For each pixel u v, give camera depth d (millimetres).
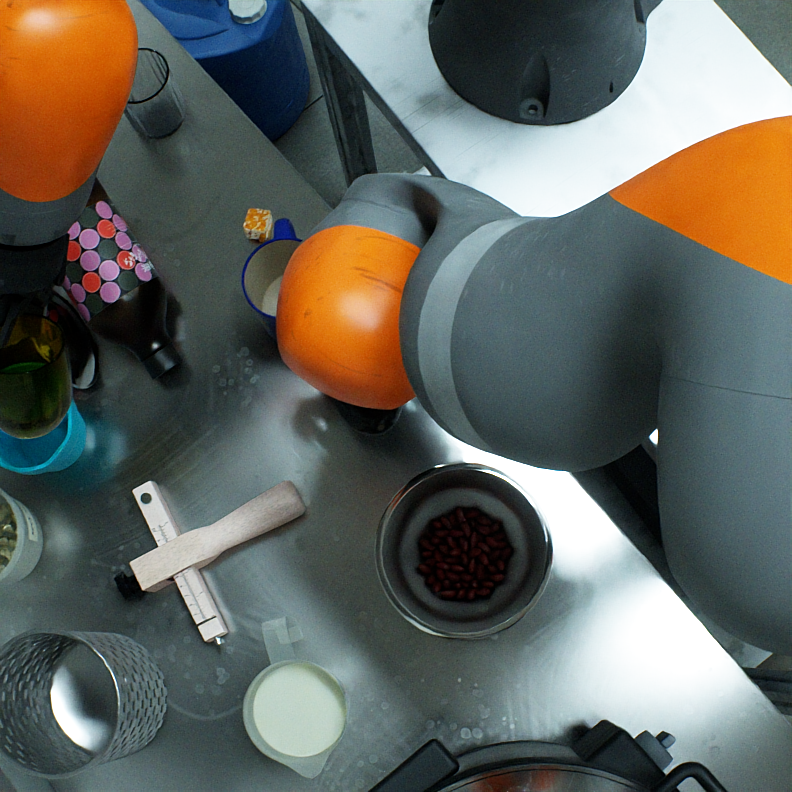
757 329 401
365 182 770
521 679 1061
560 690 1056
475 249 590
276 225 1085
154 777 1059
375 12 1227
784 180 407
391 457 1115
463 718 1056
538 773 794
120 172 1199
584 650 1063
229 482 1119
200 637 1087
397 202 750
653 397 546
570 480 1100
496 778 795
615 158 1173
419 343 604
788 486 394
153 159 1200
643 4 1172
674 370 440
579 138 1180
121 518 1117
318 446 1121
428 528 1088
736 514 409
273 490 1079
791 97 1178
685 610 1065
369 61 1213
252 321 1153
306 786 1050
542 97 1172
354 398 741
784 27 2084
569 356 524
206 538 1070
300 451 1121
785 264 397
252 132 1200
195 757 1061
